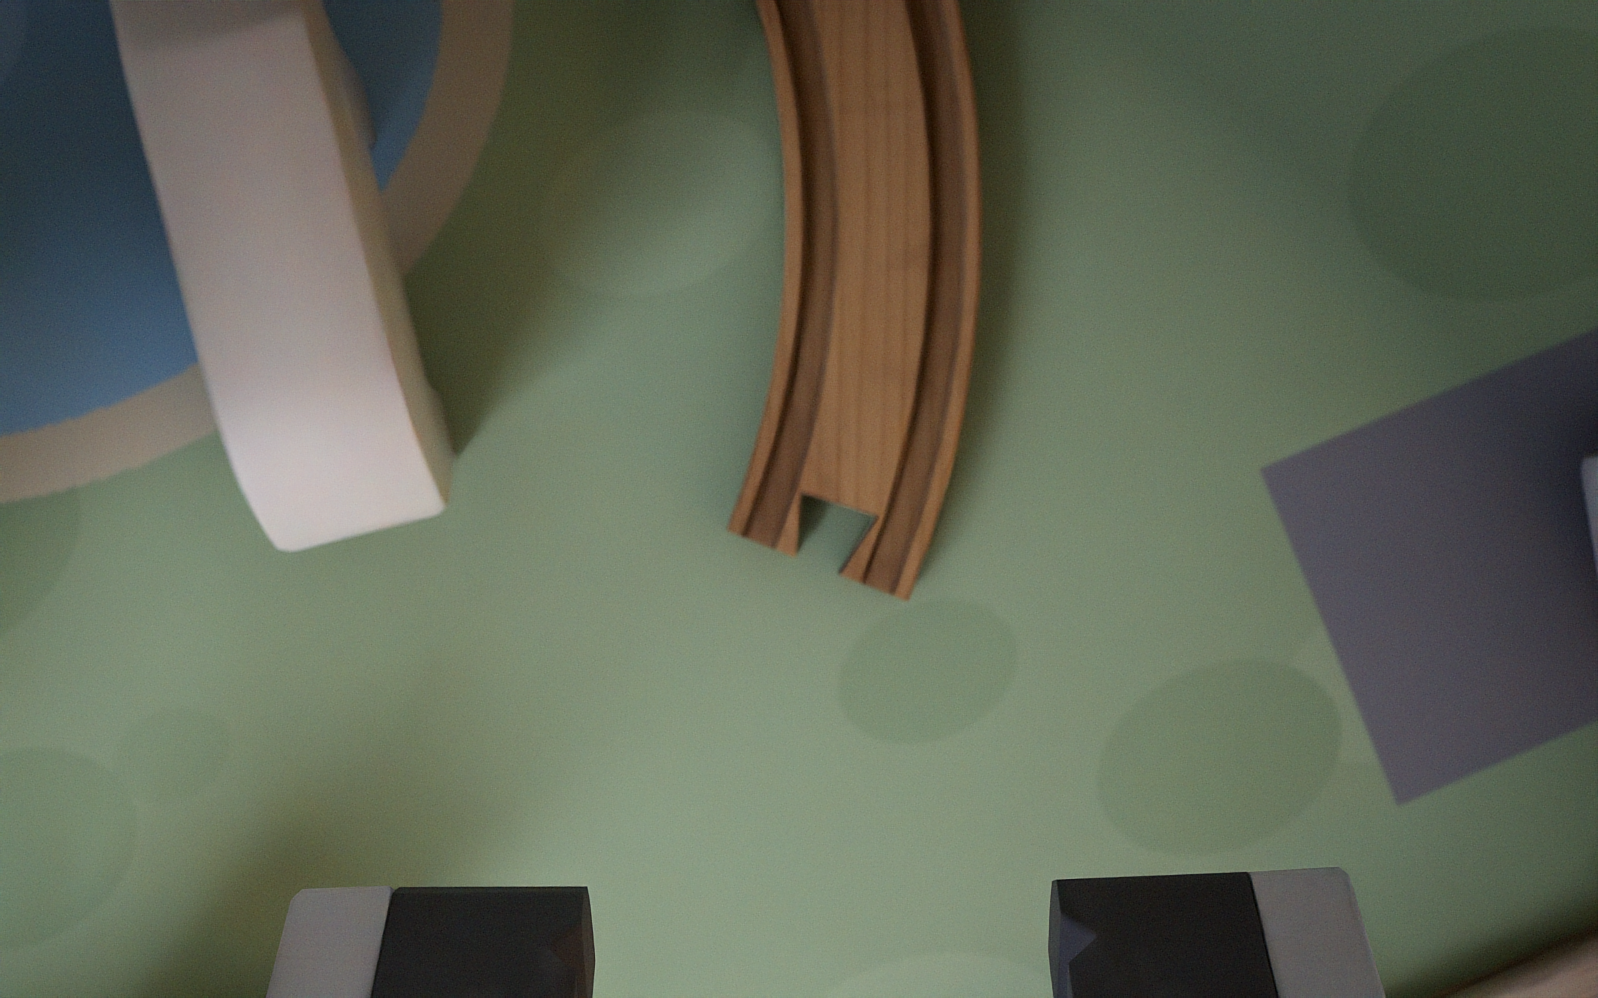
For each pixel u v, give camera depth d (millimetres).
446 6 622
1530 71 611
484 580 641
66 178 632
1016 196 622
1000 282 625
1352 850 641
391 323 560
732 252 627
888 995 651
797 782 645
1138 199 621
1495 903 641
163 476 641
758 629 640
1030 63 618
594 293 630
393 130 627
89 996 661
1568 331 620
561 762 647
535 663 644
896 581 627
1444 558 630
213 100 545
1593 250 617
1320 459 628
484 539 640
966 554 635
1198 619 635
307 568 643
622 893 651
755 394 632
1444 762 637
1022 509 633
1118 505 632
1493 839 639
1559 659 632
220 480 641
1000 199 623
